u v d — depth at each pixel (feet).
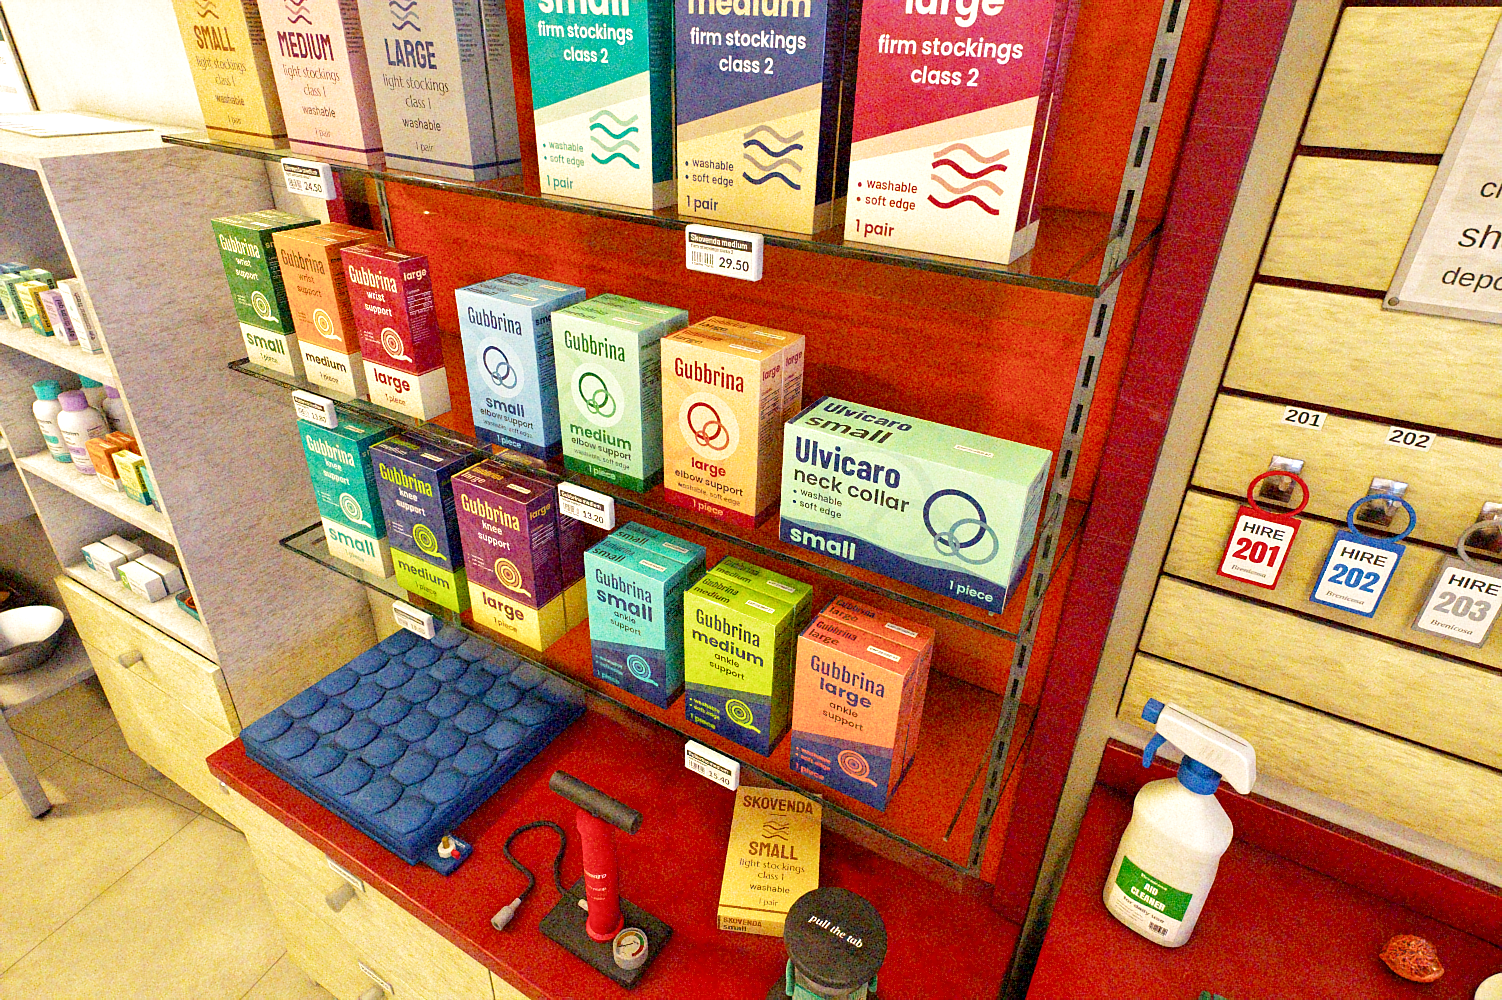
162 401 4.446
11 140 4.149
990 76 1.798
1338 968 2.734
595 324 2.654
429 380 3.277
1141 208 2.458
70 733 7.254
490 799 4.196
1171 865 2.621
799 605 2.925
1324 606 2.642
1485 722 2.547
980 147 1.864
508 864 3.882
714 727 3.159
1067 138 2.483
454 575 3.666
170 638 5.358
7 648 6.658
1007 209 1.886
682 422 2.632
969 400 2.965
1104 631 2.921
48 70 5.279
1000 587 2.286
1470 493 2.335
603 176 2.411
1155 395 2.524
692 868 3.885
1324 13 2.149
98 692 7.682
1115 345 2.644
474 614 3.698
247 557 5.083
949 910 3.737
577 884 3.749
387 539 3.917
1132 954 2.749
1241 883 2.988
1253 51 2.092
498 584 3.510
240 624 5.164
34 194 5.197
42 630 6.748
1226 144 2.193
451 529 3.578
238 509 4.954
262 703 5.446
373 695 4.535
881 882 3.847
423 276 3.126
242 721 5.360
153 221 4.191
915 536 2.359
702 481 2.689
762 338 2.560
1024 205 1.908
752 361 2.403
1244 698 2.892
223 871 6.141
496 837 4.006
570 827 4.063
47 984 5.439
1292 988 2.672
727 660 2.971
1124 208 2.492
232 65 3.043
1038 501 2.331
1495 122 2.010
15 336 4.751
